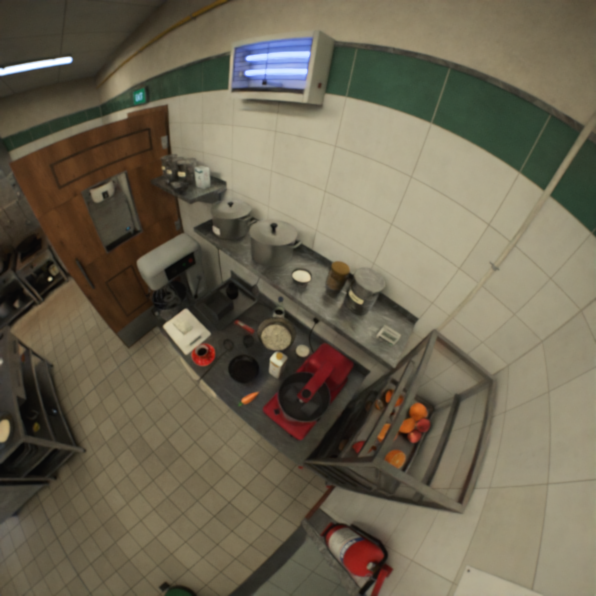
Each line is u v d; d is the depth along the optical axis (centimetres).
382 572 32.1
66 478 101.4
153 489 126.8
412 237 71.7
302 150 76.9
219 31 49.5
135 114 126.7
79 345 192.2
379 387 137.6
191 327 139.8
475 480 43.2
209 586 79.1
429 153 49.8
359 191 74.5
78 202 93.2
